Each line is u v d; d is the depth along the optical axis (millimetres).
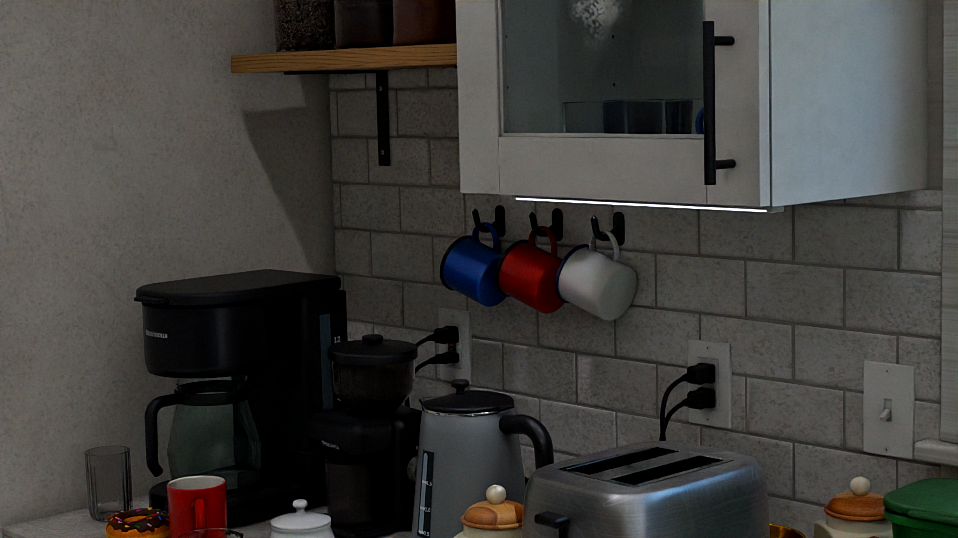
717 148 1684
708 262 2116
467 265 2340
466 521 1854
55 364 2343
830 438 2001
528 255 2268
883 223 1916
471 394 2049
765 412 2071
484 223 2365
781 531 2001
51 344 2337
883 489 1951
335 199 2676
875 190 1799
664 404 2061
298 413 2356
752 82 1643
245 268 2569
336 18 2349
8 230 2277
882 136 1802
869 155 1785
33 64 2288
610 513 1664
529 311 2369
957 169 1829
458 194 2457
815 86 1704
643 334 2210
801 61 1684
